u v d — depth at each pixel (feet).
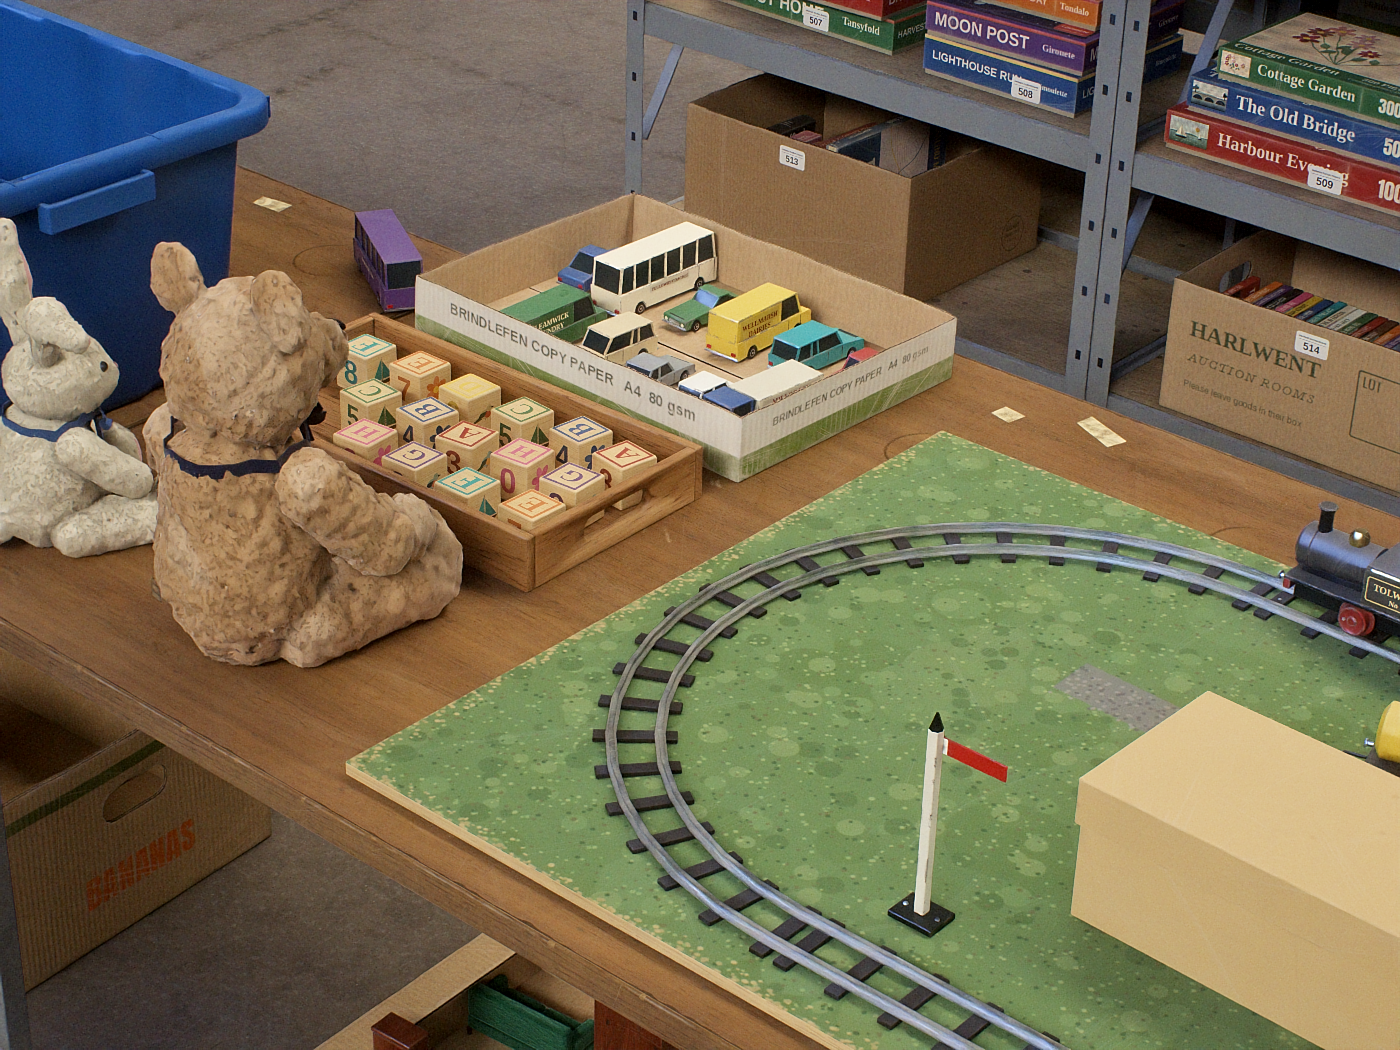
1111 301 12.478
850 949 5.768
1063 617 6.997
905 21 13.136
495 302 8.679
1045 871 6.030
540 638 6.920
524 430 7.659
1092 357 12.669
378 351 8.029
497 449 7.613
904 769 6.369
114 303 7.771
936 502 7.525
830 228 13.572
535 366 8.118
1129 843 5.682
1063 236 14.374
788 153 13.566
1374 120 11.531
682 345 8.430
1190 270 12.379
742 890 5.940
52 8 18.401
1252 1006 5.615
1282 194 11.726
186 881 9.800
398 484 7.300
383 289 8.565
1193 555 7.255
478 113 16.850
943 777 6.344
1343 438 12.004
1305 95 11.709
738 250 8.760
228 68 17.450
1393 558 6.789
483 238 15.132
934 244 13.457
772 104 14.489
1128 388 12.768
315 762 6.405
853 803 6.242
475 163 16.116
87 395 7.054
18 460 7.054
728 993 5.693
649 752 6.404
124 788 10.339
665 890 5.929
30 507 7.094
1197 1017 5.599
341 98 17.021
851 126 14.759
